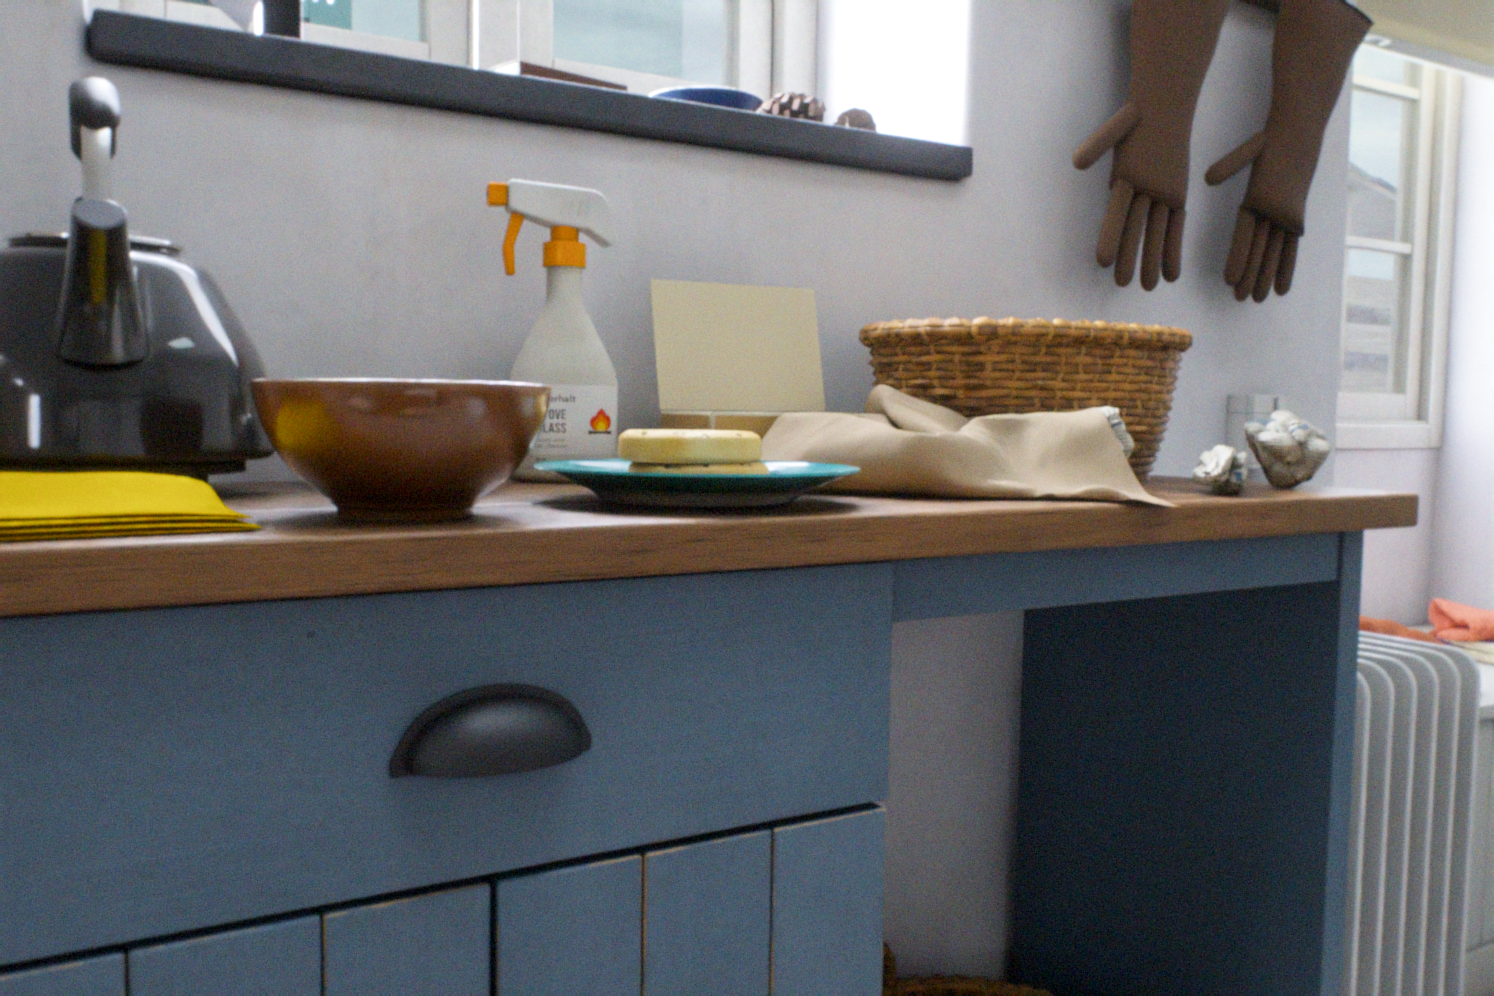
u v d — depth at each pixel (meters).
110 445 0.685
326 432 0.592
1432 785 1.326
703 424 0.939
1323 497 0.941
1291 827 1.069
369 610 0.593
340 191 0.956
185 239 0.902
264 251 0.930
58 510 0.552
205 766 0.560
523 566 0.611
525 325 1.040
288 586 0.554
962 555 0.761
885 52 1.376
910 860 1.298
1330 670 1.035
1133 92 1.310
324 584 0.562
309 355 0.952
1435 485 2.519
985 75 1.277
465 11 1.287
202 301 0.744
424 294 0.994
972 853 1.343
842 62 1.443
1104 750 1.243
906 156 1.214
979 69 1.273
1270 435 1.012
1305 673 1.054
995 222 1.298
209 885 0.564
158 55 0.871
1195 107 1.348
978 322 0.998
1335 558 1.023
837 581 0.734
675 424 0.990
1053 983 1.311
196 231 0.905
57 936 0.534
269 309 0.935
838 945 0.753
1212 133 1.461
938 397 1.032
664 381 1.026
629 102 1.058
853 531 0.713
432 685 0.611
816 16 1.480
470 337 1.016
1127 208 1.296
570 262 0.954
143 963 0.552
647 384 1.102
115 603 0.519
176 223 0.898
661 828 0.684
